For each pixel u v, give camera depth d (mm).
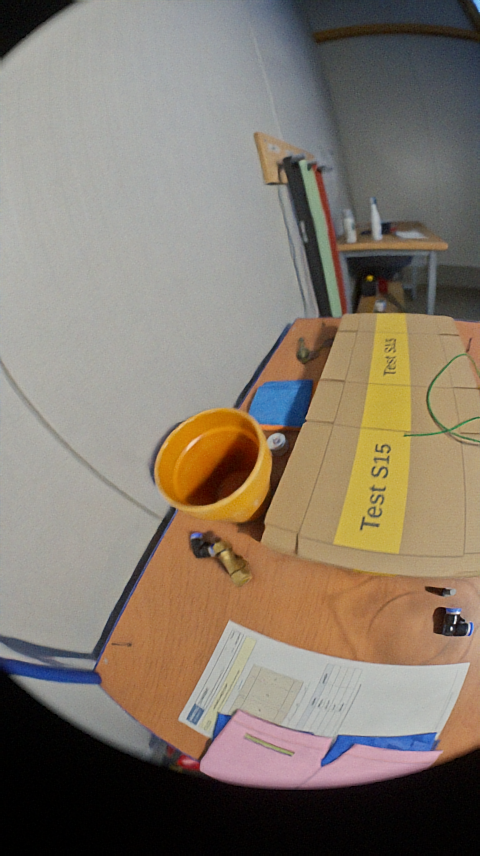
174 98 238
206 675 104
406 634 132
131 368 305
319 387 399
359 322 542
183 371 408
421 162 1799
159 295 344
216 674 107
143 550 284
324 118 1228
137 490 300
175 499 221
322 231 920
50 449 178
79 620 112
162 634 147
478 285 2416
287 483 274
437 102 1223
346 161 2040
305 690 91
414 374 375
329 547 202
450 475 229
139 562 268
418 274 2662
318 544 207
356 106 1575
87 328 234
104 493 243
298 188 698
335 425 331
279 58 519
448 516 192
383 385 372
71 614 107
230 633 161
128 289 288
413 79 1114
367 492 243
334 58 1160
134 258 288
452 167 1692
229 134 417
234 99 387
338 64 1216
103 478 249
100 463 246
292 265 841
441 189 1912
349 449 295
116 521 251
